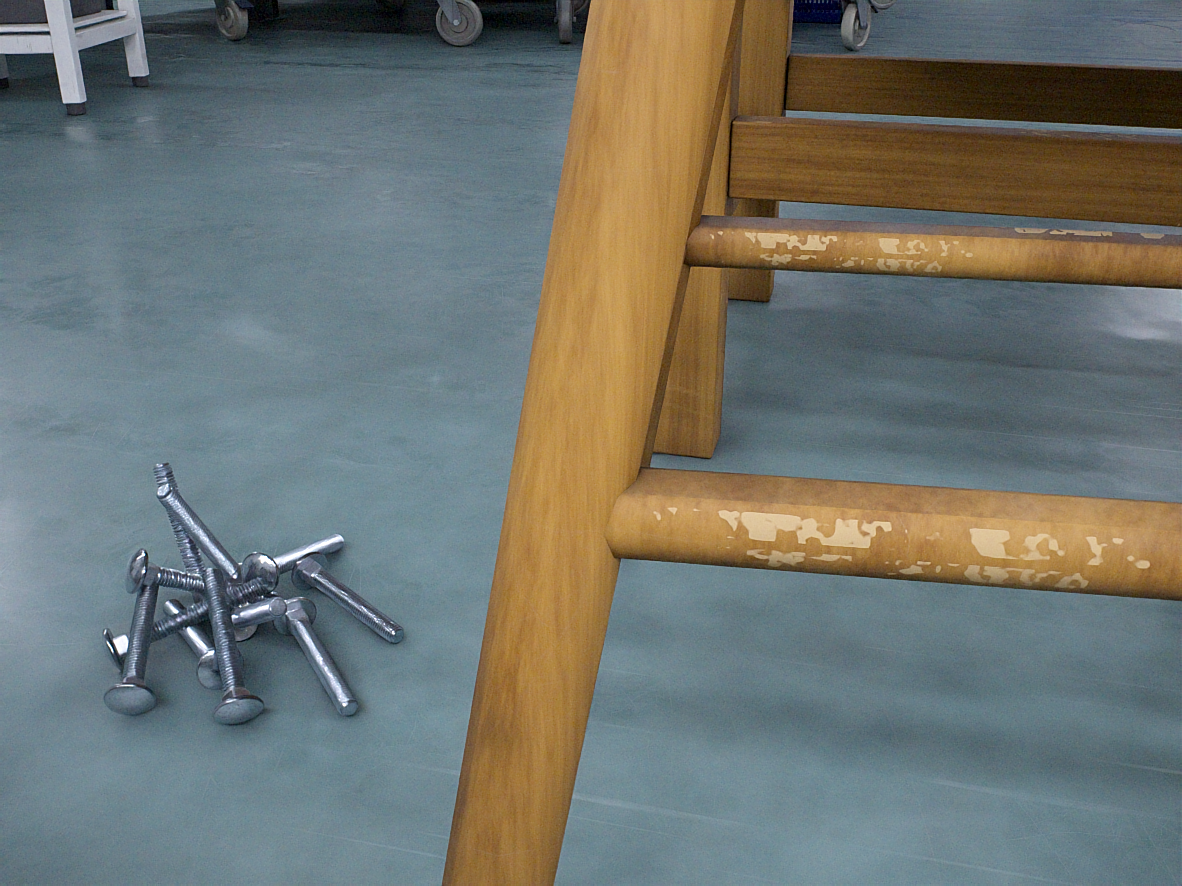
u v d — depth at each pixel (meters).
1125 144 0.597
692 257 0.533
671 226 0.264
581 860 0.423
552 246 0.273
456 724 0.494
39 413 0.799
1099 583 0.273
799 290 1.060
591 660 0.302
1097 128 1.878
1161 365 0.887
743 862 0.422
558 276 0.270
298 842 0.430
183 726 0.492
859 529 0.277
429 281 1.085
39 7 1.973
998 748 0.479
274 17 3.768
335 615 0.570
